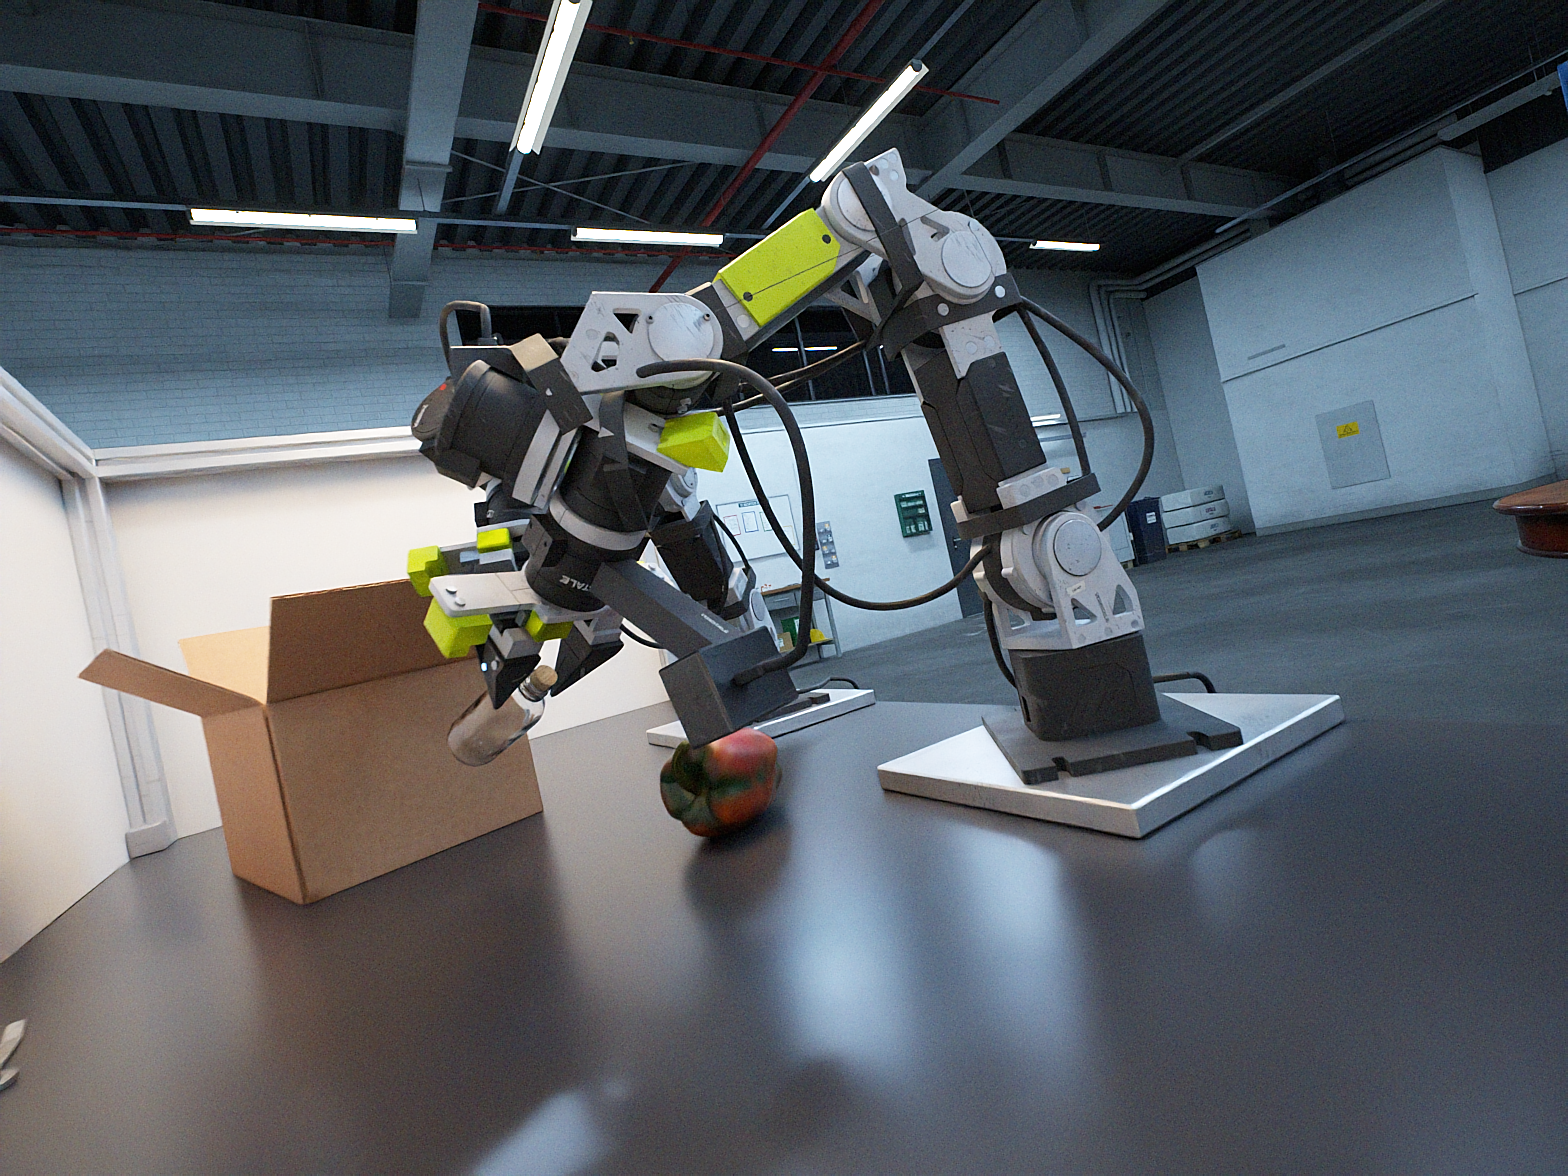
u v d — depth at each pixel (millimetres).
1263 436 12994
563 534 437
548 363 401
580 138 6641
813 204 10179
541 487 420
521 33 6175
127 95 5152
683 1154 237
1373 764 422
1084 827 419
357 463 1267
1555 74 8230
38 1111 359
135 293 7656
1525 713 2452
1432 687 2922
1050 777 456
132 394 7548
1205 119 10066
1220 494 14090
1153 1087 222
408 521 1294
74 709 925
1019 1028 262
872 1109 239
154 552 1122
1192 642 4896
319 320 8428
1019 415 506
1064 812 429
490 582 445
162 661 1111
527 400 413
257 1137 298
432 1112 289
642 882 490
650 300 423
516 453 409
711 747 534
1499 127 10927
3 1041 451
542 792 852
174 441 7666
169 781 1099
